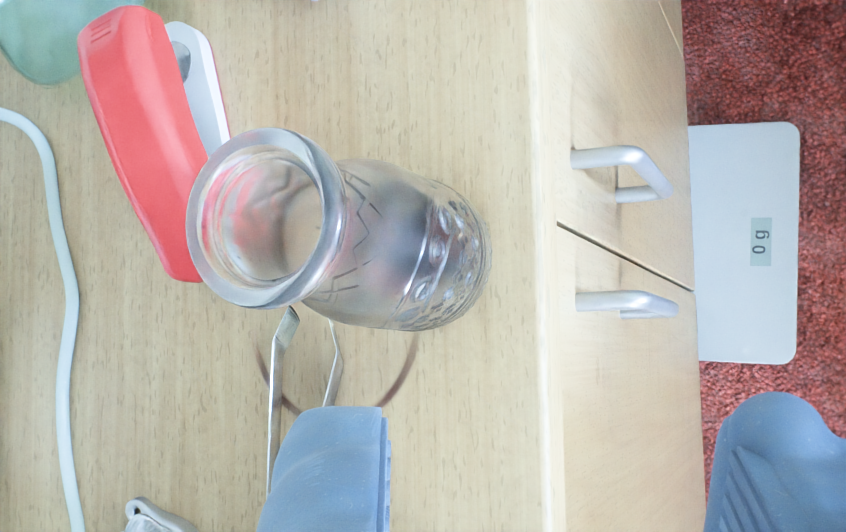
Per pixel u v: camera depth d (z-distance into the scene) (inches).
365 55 16.89
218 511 17.37
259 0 17.92
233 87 18.00
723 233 45.60
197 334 17.88
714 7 47.57
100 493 18.51
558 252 18.86
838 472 6.49
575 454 19.26
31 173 19.94
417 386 15.96
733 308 45.14
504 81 15.77
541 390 15.10
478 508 15.35
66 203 19.47
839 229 44.39
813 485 6.31
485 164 15.79
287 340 16.91
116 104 16.14
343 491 5.92
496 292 15.52
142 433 18.21
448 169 16.05
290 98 17.46
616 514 22.80
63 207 19.50
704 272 45.81
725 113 46.93
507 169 15.62
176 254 16.59
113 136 16.25
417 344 16.02
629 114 27.80
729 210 45.57
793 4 46.04
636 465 25.68
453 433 15.63
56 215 19.27
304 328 16.94
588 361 20.86
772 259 44.60
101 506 18.47
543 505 14.93
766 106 46.17
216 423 17.54
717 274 45.56
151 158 16.08
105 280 18.89
